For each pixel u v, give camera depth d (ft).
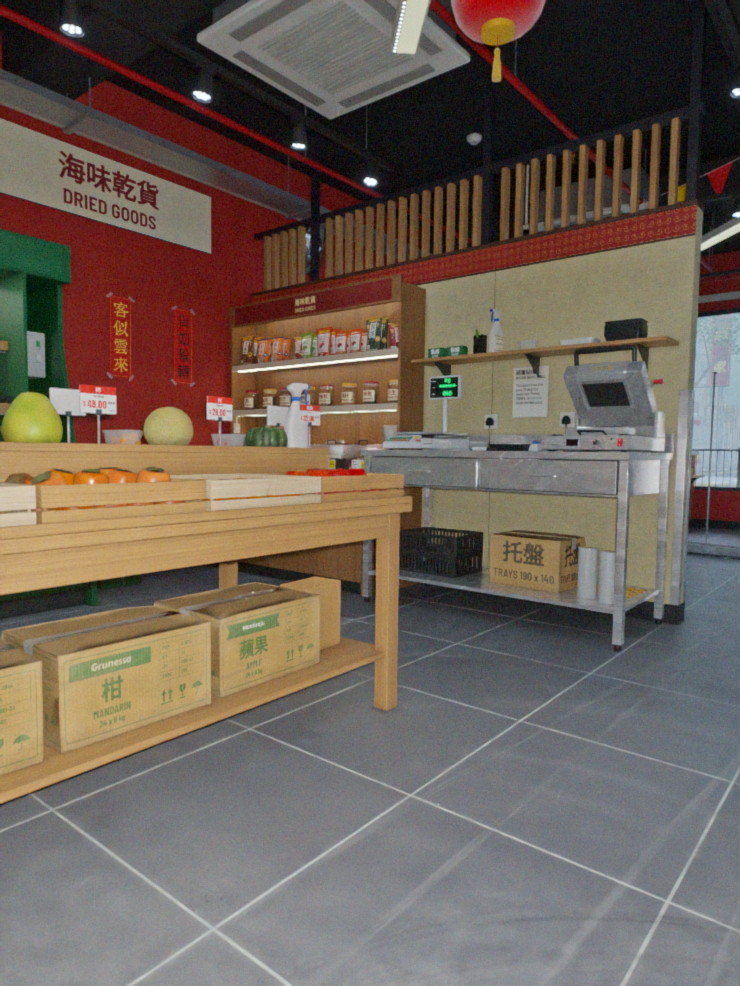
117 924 3.970
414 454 11.602
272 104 10.888
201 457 6.492
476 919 4.051
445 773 5.889
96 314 14.218
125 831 4.935
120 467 5.830
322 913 4.087
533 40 12.538
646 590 11.030
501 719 7.098
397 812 5.242
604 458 9.504
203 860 4.599
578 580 10.631
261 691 6.031
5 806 5.258
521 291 12.645
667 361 11.057
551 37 12.441
